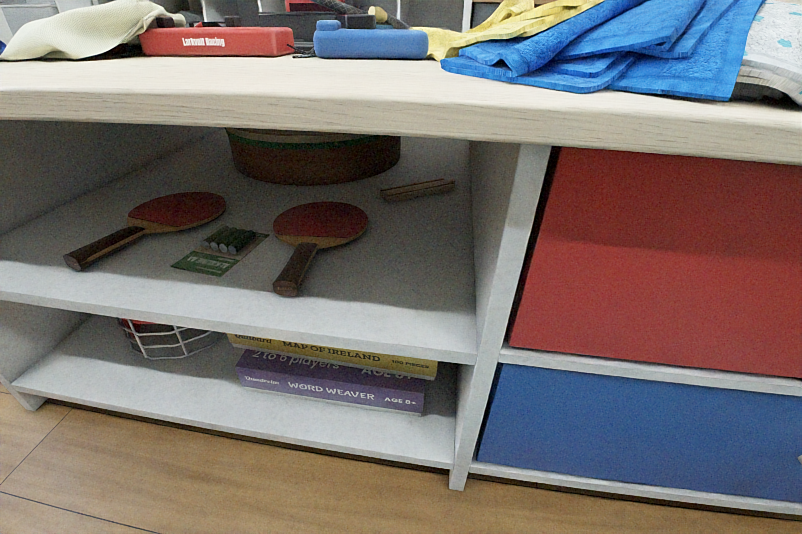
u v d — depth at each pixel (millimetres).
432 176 787
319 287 462
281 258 515
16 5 1423
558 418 419
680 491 470
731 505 464
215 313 418
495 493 541
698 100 238
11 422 613
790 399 351
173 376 613
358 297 447
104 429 610
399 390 528
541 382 389
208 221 591
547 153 254
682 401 374
